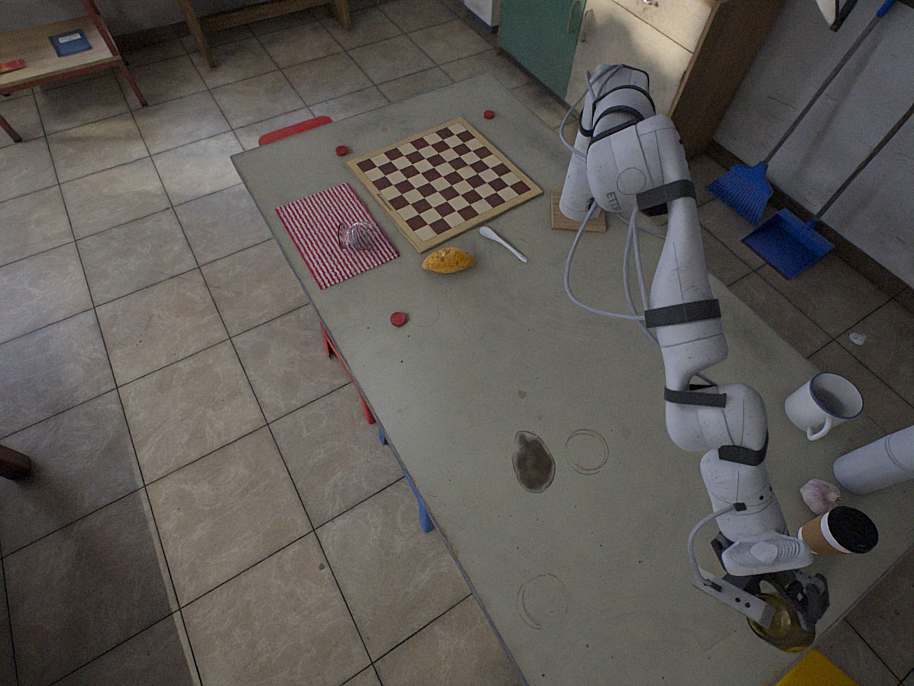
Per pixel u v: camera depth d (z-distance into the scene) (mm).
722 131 2333
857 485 816
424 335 977
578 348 972
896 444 735
